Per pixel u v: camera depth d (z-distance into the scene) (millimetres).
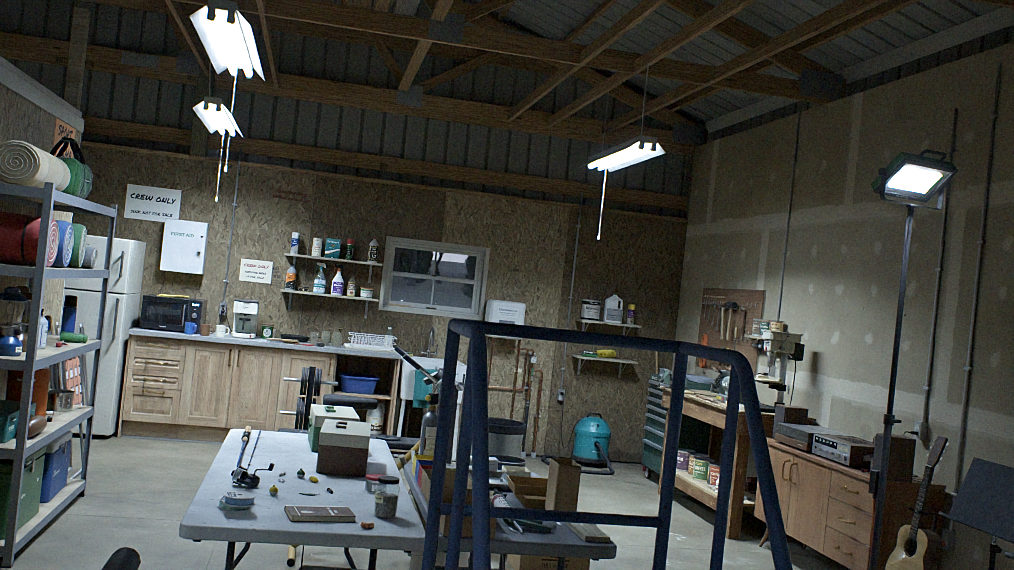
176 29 8584
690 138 9571
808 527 5836
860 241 6446
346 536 2961
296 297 8763
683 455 7776
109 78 8548
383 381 8911
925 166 3929
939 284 5586
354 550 5389
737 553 6268
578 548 3131
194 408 8041
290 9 6303
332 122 8945
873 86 6747
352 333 8868
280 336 8739
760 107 8485
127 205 8460
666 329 9481
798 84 7034
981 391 5145
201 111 6901
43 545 4879
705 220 9074
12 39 8315
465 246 9068
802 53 7010
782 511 6164
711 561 1781
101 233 8421
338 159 8922
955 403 5339
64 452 5542
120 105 8570
